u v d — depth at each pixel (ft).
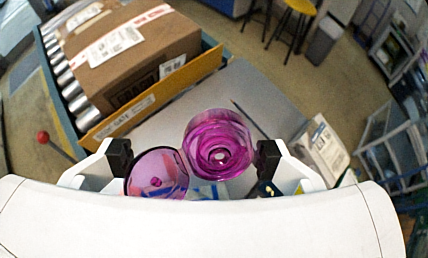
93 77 1.104
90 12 1.592
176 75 1.419
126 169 0.333
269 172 0.296
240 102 1.579
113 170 0.328
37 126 4.978
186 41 1.209
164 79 1.367
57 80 1.829
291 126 1.446
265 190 1.231
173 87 1.529
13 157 4.723
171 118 1.599
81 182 0.248
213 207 0.182
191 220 0.169
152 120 1.613
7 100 5.762
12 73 6.375
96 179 0.302
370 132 3.572
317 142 1.093
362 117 3.792
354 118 3.838
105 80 1.092
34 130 4.944
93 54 1.160
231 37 5.263
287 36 5.140
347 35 5.089
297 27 3.527
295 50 4.668
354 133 3.692
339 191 0.165
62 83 1.848
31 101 5.418
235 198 1.314
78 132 1.643
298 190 0.220
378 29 3.658
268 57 4.861
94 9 1.604
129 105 1.348
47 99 5.298
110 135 1.486
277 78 4.579
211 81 1.684
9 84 6.109
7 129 5.192
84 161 0.290
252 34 5.255
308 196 0.173
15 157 4.710
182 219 0.171
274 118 1.491
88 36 1.244
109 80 1.091
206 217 0.171
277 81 4.545
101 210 0.181
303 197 0.173
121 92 1.219
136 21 1.237
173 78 1.427
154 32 1.180
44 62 1.894
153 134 1.567
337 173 0.989
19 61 6.629
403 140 1.934
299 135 1.240
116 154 0.307
